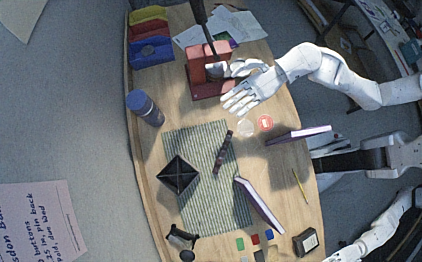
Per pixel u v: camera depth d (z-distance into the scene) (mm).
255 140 625
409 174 1407
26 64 155
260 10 1906
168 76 678
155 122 563
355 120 1583
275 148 620
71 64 292
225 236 542
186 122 636
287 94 671
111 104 490
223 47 485
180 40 722
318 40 1712
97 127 381
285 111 654
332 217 1335
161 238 511
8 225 74
